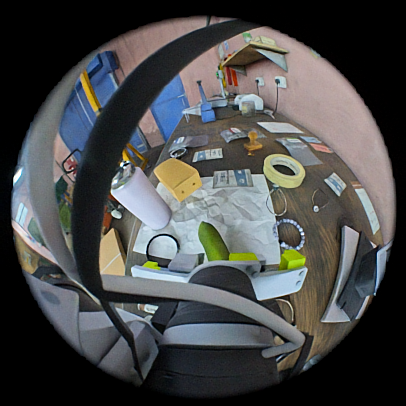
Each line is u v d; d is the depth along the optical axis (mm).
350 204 147
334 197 177
